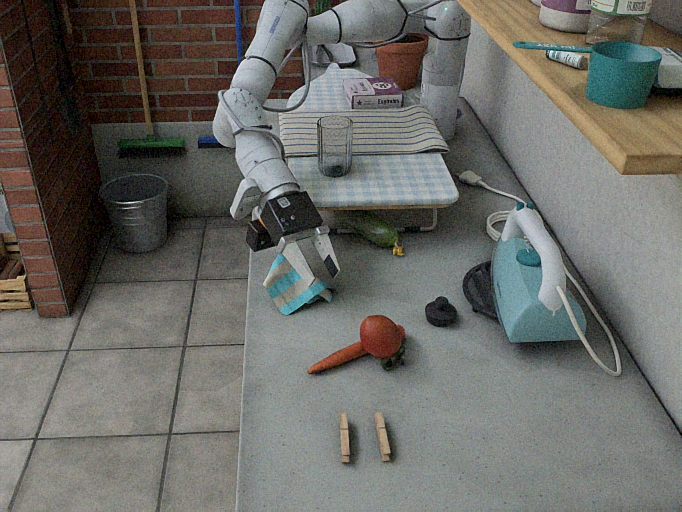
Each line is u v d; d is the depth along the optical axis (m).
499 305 1.062
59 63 2.221
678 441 0.881
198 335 2.401
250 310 1.102
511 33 0.861
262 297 1.131
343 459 0.842
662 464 0.849
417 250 1.260
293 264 1.057
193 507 1.805
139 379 2.210
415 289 1.158
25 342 2.350
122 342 2.362
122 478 1.879
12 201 2.195
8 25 1.969
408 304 1.122
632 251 1.034
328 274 1.191
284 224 1.052
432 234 1.309
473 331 1.066
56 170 2.373
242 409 0.920
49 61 2.320
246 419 0.904
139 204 2.678
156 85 2.750
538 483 0.823
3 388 2.160
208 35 2.657
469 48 1.916
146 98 2.705
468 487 0.818
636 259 1.022
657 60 0.620
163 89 2.762
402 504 0.796
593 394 0.953
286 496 0.803
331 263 1.066
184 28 2.635
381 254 1.247
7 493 1.824
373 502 0.798
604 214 1.123
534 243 1.005
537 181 1.425
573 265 1.255
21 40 2.069
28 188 2.179
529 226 1.033
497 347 1.035
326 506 0.792
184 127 2.859
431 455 0.858
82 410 2.089
